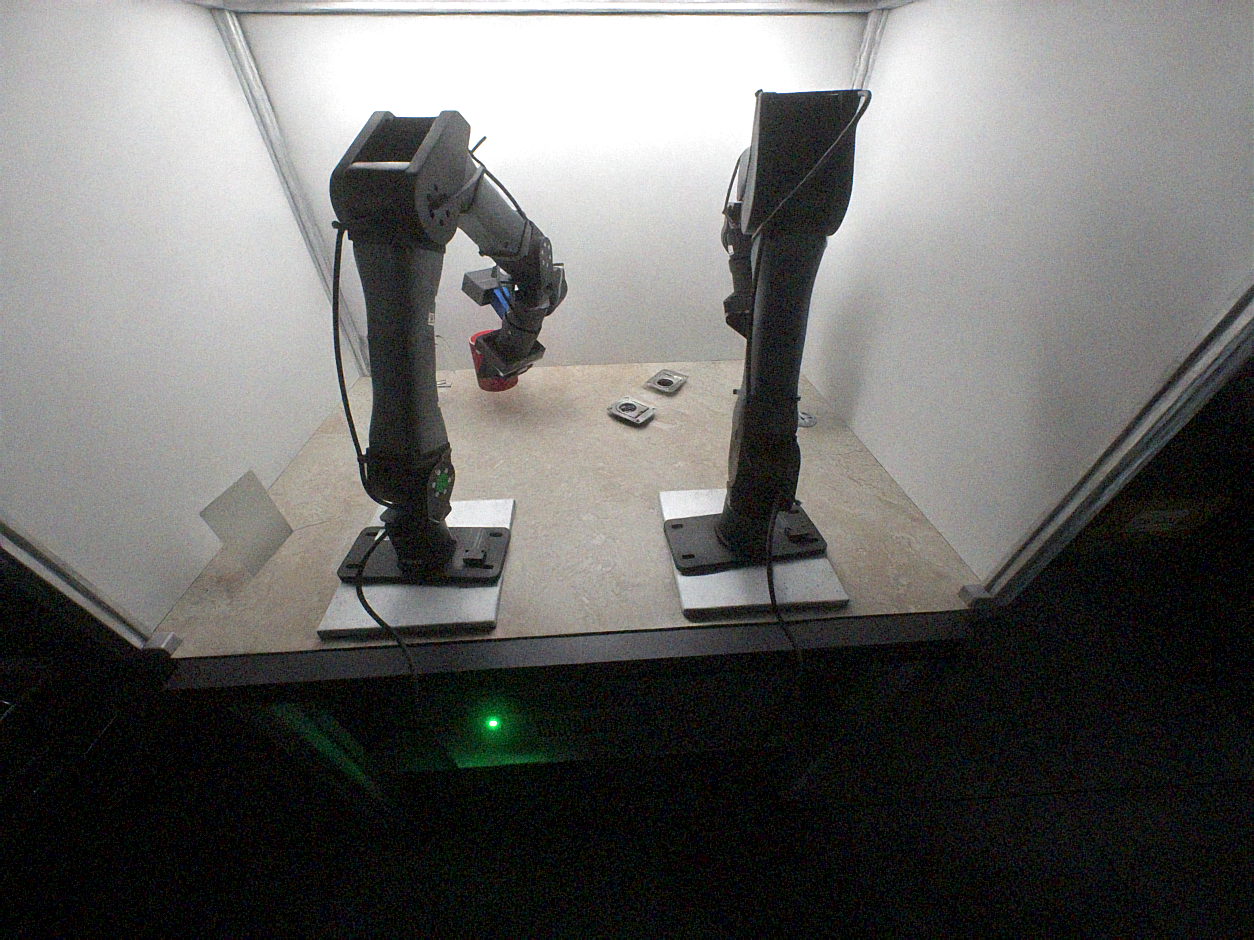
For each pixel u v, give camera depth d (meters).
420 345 0.411
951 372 0.533
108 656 1.042
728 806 0.983
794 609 0.479
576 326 0.887
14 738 0.893
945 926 0.836
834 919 0.845
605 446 0.713
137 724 0.926
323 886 0.886
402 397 0.415
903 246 0.604
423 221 0.366
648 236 0.791
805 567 0.508
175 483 0.495
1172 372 0.317
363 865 0.910
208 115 0.561
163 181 0.497
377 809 0.821
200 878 0.897
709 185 0.747
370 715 1.136
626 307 0.869
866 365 0.695
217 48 0.580
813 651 0.454
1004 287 0.461
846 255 0.735
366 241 0.376
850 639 0.454
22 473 0.363
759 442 0.463
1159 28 0.330
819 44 0.643
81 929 0.842
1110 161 0.365
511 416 0.786
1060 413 0.412
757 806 0.982
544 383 0.880
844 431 0.742
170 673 1.010
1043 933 0.828
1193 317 0.319
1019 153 0.439
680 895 0.872
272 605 0.488
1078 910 0.852
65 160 0.403
